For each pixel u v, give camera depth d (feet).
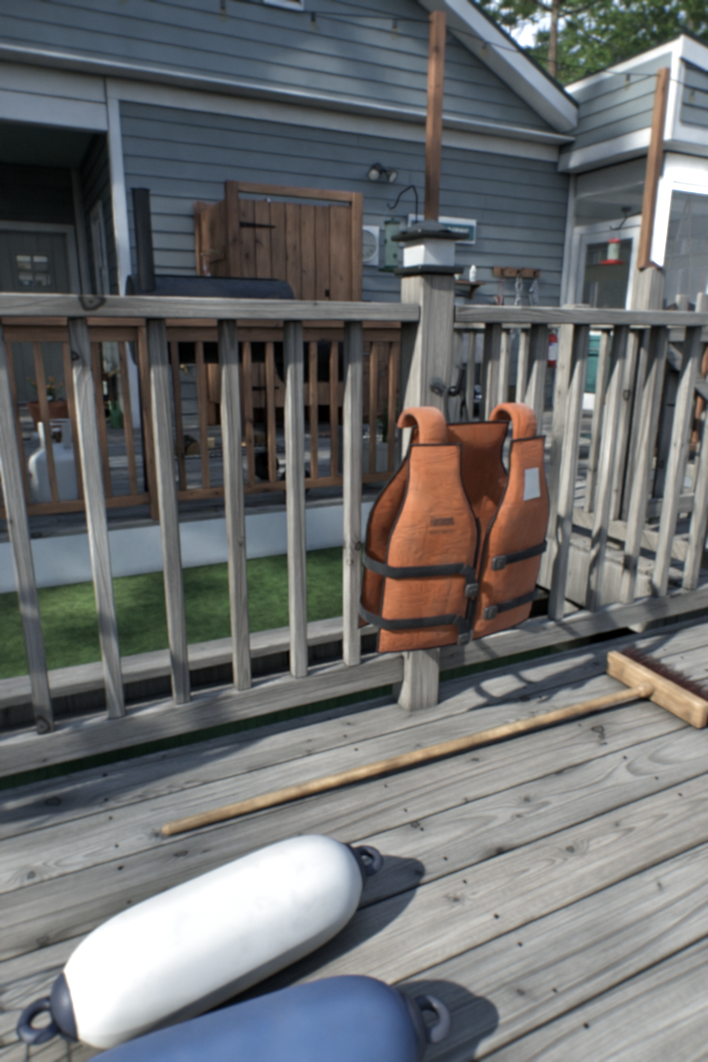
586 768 4.890
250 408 11.525
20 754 4.369
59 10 18.192
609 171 25.106
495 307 4.999
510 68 23.466
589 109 24.368
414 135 23.274
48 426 10.232
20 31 17.931
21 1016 2.788
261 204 18.167
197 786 4.702
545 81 23.974
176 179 20.472
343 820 4.354
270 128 21.257
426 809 4.459
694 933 3.539
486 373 5.258
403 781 4.737
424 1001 2.869
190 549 11.567
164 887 3.816
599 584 6.346
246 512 11.845
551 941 3.490
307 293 19.315
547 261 27.006
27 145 23.467
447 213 24.603
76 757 4.538
